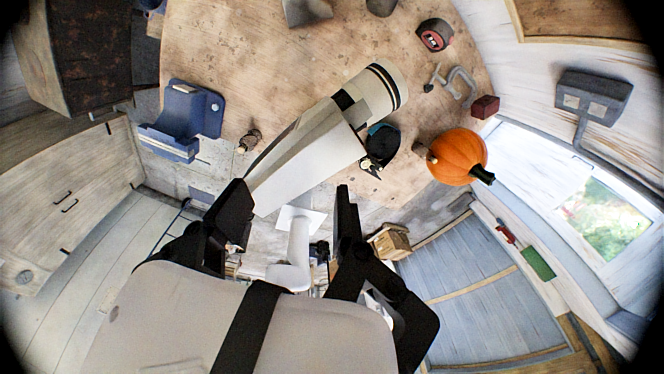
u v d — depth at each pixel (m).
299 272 0.435
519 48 0.118
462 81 0.260
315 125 0.129
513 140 0.971
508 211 0.992
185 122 0.222
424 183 0.517
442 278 2.370
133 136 0.907
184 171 1.311
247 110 0.298
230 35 0.186
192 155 0.248
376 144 0.364
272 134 0.347
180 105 0.204
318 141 0.106
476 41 0.190
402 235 2.437
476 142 0.254
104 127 0.555
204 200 1.644
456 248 2.382
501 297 1.291
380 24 0.195
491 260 1.694
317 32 0.205
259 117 0.313
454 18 0.164
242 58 0.221
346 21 0.193
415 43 0.215
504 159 1.032
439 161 0.325
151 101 0.762
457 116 0.330
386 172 0.464
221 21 0.164
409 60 0.241
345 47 0.227
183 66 0.200
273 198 0.150
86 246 0.527
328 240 2.589
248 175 0.161
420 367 1.585
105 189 0.697
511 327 0.936
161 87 0.213
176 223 1.399
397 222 2.386
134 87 0.497
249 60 0.226
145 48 0.493
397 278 0.050
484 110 0.266
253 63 0.232
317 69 0.255
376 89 0.119
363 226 2.343
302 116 0.182
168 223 1.329
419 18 0.178
